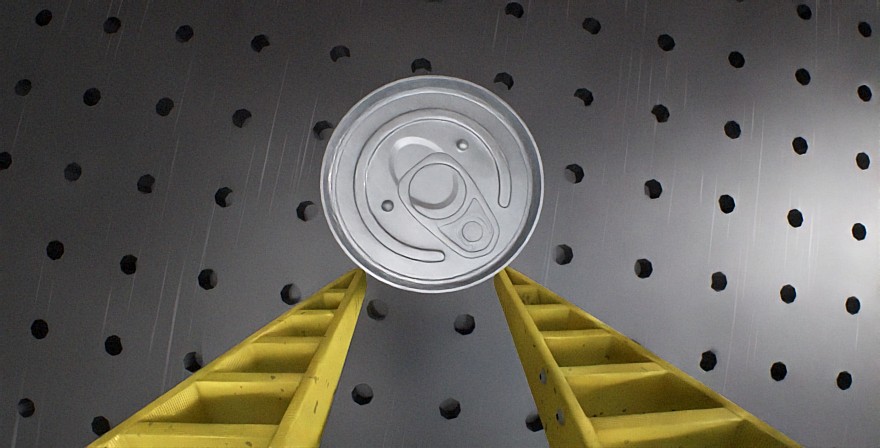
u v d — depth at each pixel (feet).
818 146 0.700
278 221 0.672
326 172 0.349
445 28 0.700
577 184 0.686
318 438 0.245
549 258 0.676
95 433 0.642
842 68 0.713
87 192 0.669
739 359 0.671
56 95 0.680
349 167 0.355
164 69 0.686
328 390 0.274
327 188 0.352
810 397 0.668
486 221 0.352
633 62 0.703
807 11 0.727
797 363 0.672
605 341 0.290
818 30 0.717
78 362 0.649
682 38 0.709
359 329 0.663
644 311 0.673
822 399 0.668
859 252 0.688
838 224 0.691
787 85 0.707
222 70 0.688
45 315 0.653
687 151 0.694
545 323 0.340
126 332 0.654
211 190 0.673
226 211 0.671
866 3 0.724
